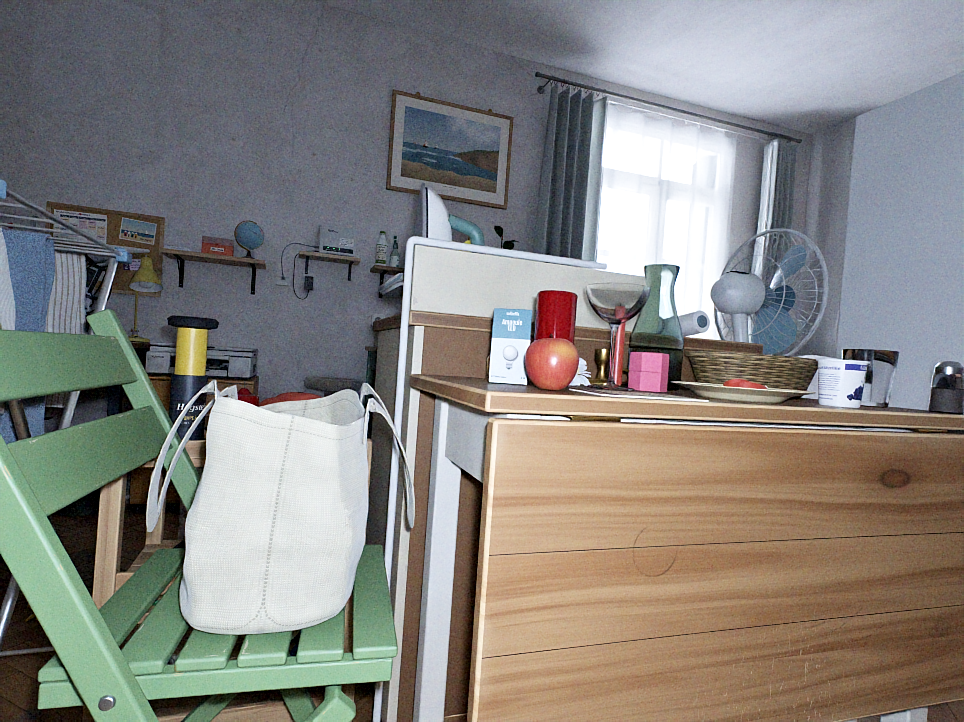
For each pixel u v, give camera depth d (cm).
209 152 284.1
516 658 55.7
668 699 62.0
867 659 72.1
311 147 300.2
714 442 63.1
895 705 74.1
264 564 57.5
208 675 54.3
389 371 118.4
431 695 88.5
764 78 344.1
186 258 275.0
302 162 298.9
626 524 59.6
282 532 57.4
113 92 269.8
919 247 134.5
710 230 379.8
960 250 126.2
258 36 290.1
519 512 55.4
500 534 54.7
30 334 60.2
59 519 227.2
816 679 69.3
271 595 57.7
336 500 58.2
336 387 277.3
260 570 57.4
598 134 340.9
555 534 56.8
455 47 324.9
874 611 72.3
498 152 334.2
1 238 81.8
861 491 71.0
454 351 99.9
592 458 57.9
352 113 306.8
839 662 70.5
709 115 386.1
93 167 268.0
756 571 65.7
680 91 365.9
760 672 66.3
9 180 257.6
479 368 101.6
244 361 253.9
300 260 300.0
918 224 135.1
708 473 63.0
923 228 133.9
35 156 260.5
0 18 255.1
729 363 97.0
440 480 87.9
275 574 57.7
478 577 55.6
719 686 64.3
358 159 308.5
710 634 63.7
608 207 354.3
